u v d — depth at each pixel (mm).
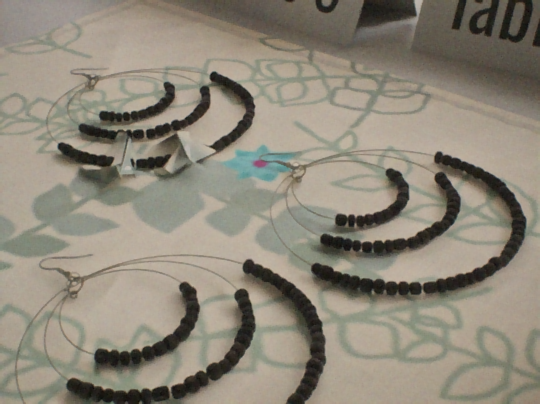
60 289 296
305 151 370
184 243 317
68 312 286
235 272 302
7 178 357
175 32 482
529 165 357
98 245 317
